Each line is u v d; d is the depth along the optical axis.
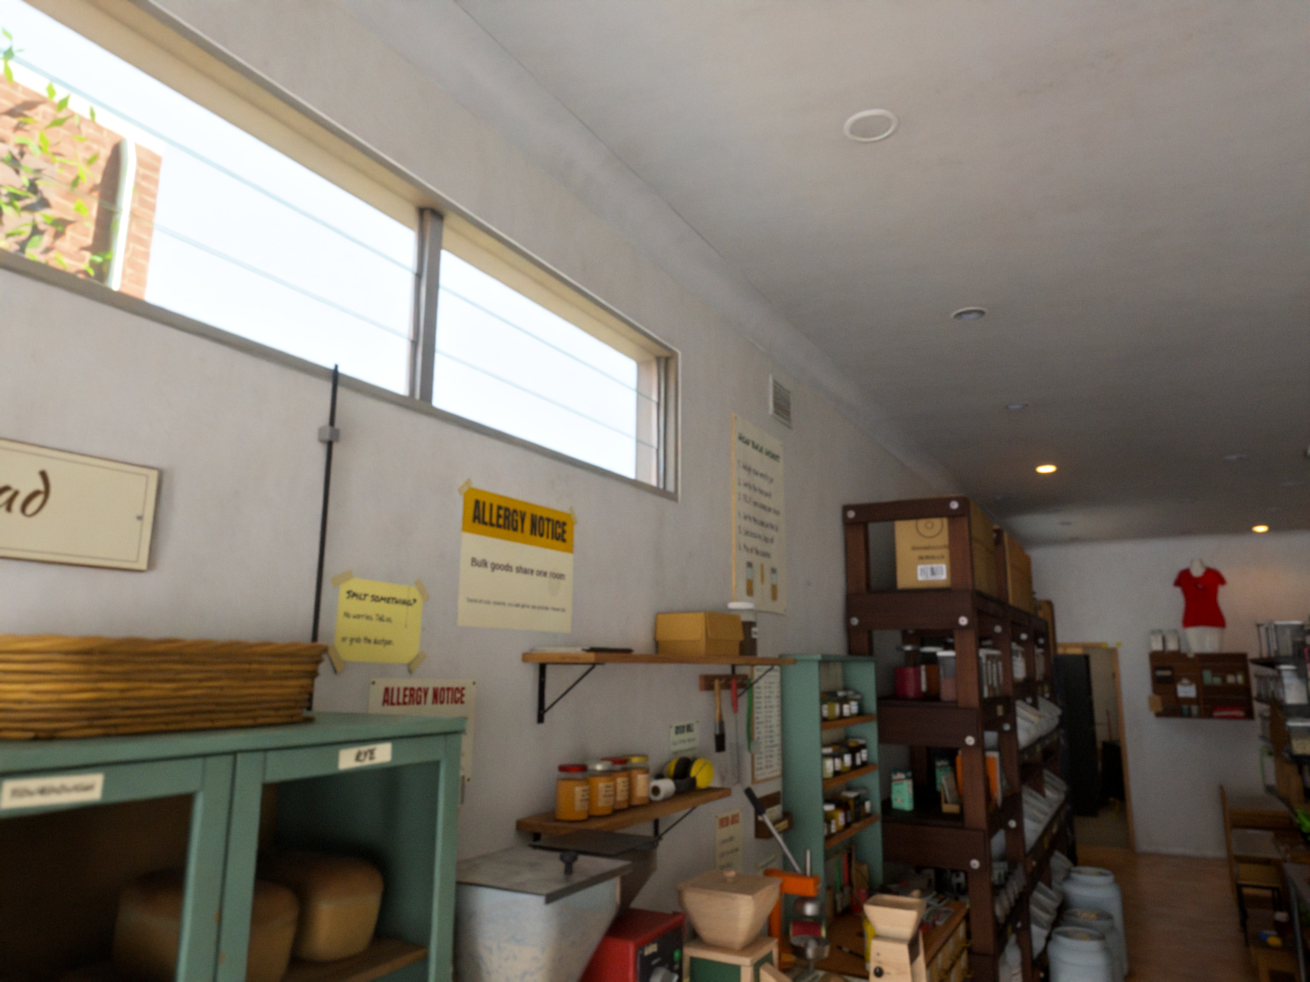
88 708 0.906
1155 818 9.100
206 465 1.377
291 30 1.597
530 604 2.066
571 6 1.855
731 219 2.737
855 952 3.023
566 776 2.136
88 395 1.229
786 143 2.337
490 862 1.451
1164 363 4.007
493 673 1.933
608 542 2.397
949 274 3.112
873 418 4.837
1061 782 6.424
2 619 1.113
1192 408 4.700
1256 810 6.816
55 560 1.160
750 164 2.436
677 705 2.662
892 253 2.956
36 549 1.141
